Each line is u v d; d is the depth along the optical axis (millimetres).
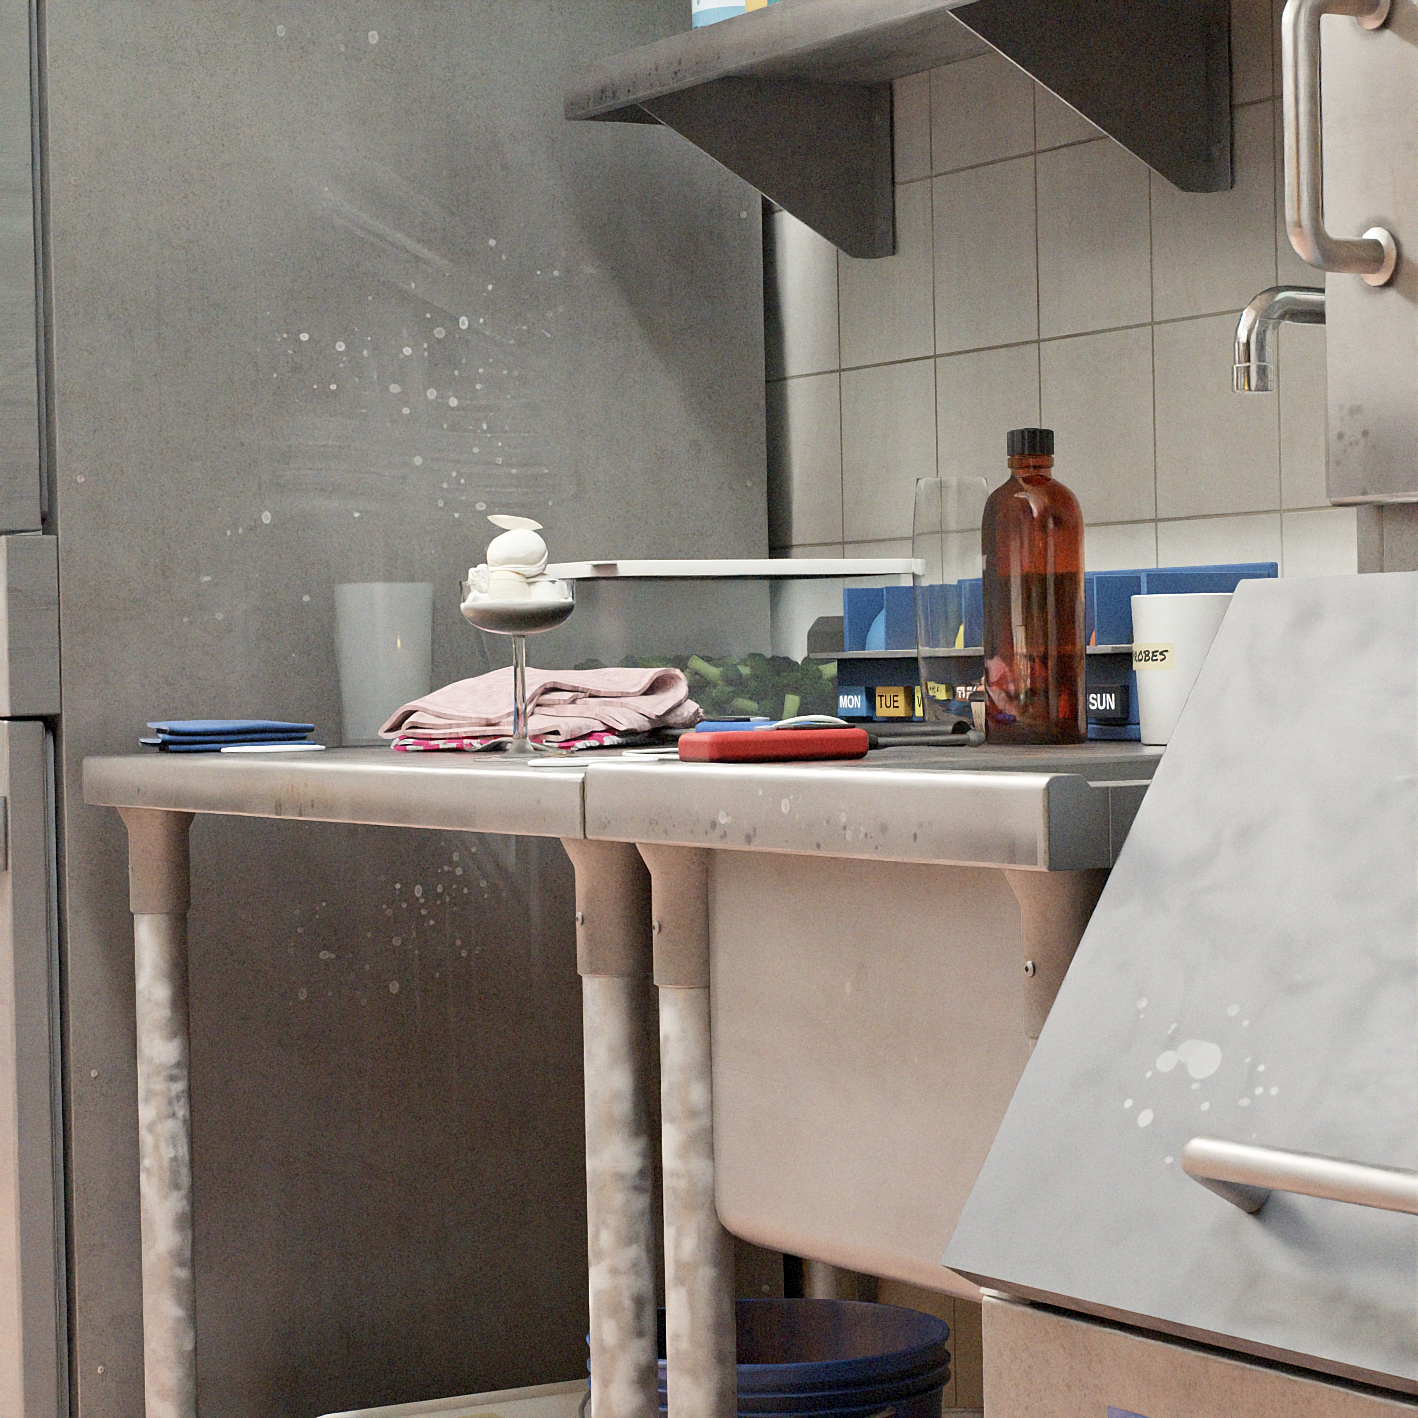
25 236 2893
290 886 3004
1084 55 2660
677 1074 2083
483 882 3094
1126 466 2822
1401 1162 1430
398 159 3053
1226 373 2711
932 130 3047
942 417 3044
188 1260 2824
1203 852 1641
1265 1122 1509
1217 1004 1576
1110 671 2556
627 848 2153
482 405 3093
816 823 1891
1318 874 1565
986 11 2616
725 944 2053
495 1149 3100
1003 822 1742
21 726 2892
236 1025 2980
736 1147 2048
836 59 2978
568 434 3134
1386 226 1690
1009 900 1807
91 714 2918
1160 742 2407
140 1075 2821
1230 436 2709
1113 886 1684
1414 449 1678
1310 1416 1458
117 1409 2930
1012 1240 1608
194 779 2640
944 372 3040
